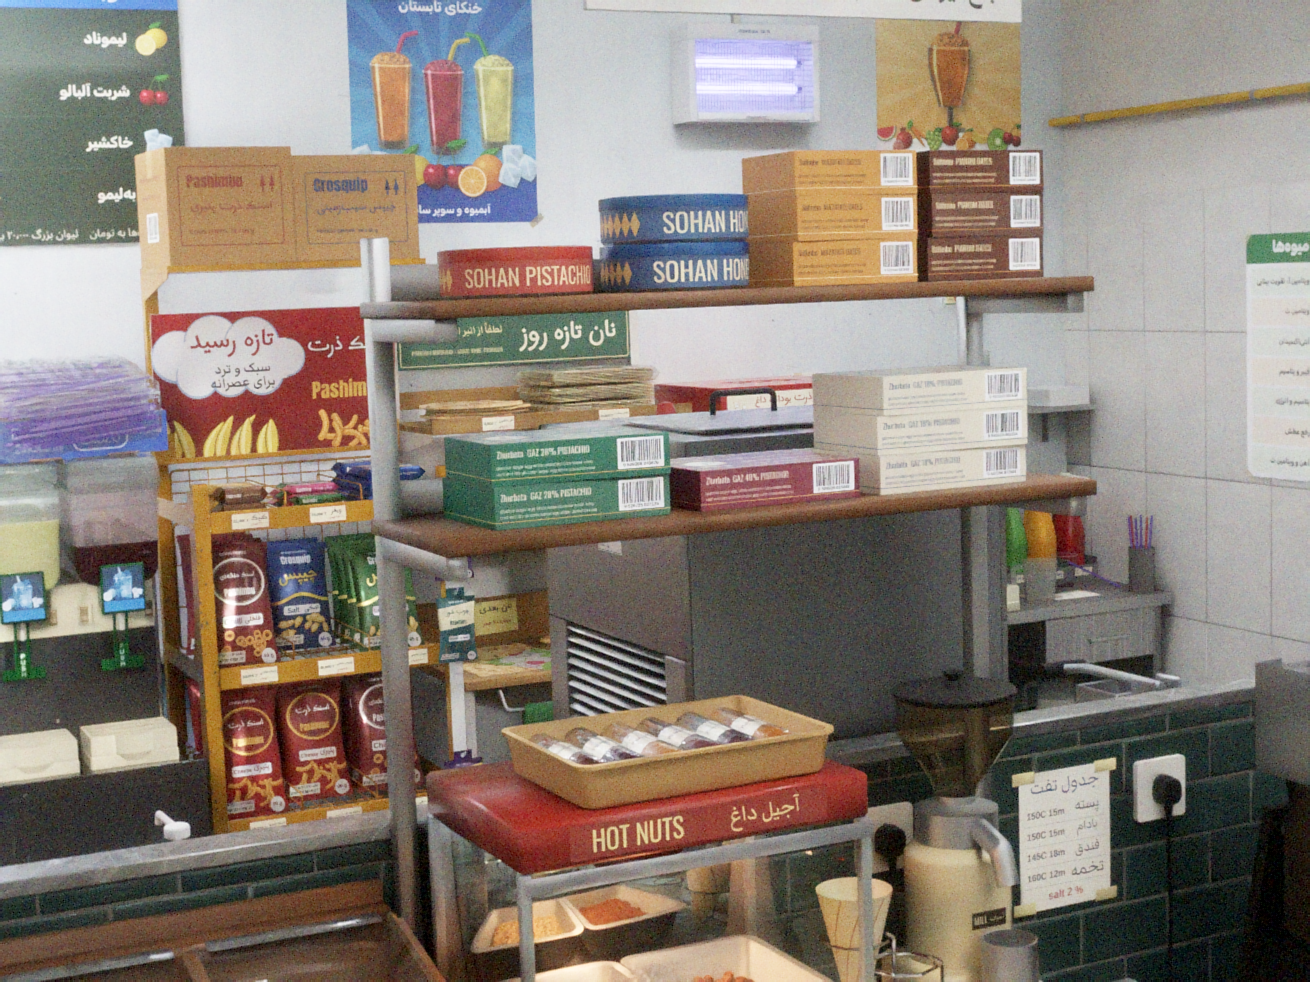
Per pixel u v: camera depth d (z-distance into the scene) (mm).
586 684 2944
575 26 5210
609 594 2716
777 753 2119
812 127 5542
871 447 2270
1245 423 5301
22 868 2124
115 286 4750
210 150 4379
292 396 4748
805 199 2203
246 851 2190
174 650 4592
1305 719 2511
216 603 4465
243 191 4421
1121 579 5822
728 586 2541
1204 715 2775
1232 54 5240
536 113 5182
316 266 4490
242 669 4371
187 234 4370
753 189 2285
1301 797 2547
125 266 4756
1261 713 2583
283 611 4675
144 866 2141
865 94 5608
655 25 5310
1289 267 5101
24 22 4605
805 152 2200
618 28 5264
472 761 4601
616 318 5269
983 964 2362
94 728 4142
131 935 2123
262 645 4497
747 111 5446
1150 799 2731
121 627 4095
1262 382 5223
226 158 4397
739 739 2142
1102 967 2732
